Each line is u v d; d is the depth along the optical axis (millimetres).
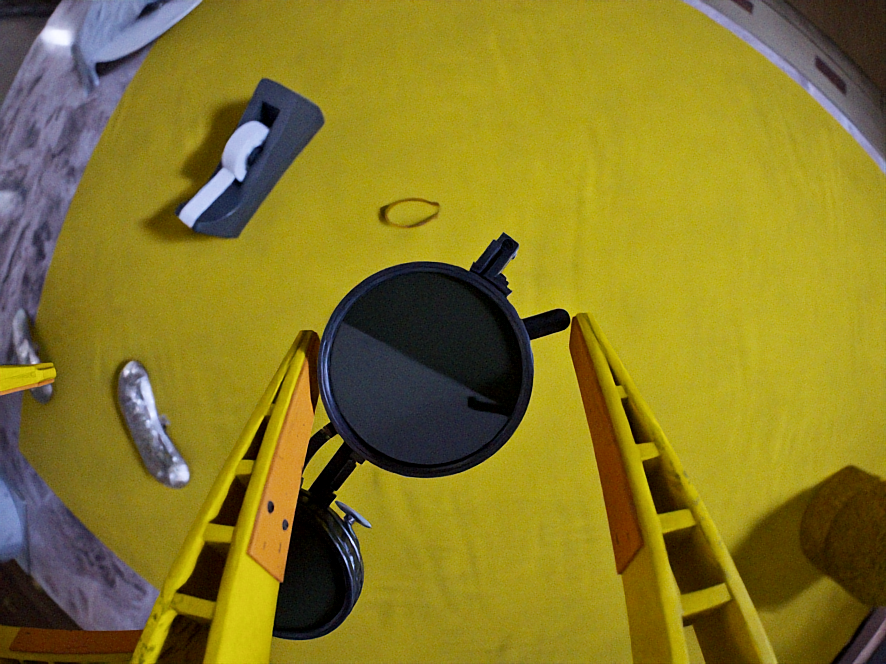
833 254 367
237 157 347
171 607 55
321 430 108
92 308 429
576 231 390
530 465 398
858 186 359
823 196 365
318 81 402
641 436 81
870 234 359
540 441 397
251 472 79
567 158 388
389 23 395
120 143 421
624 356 390
